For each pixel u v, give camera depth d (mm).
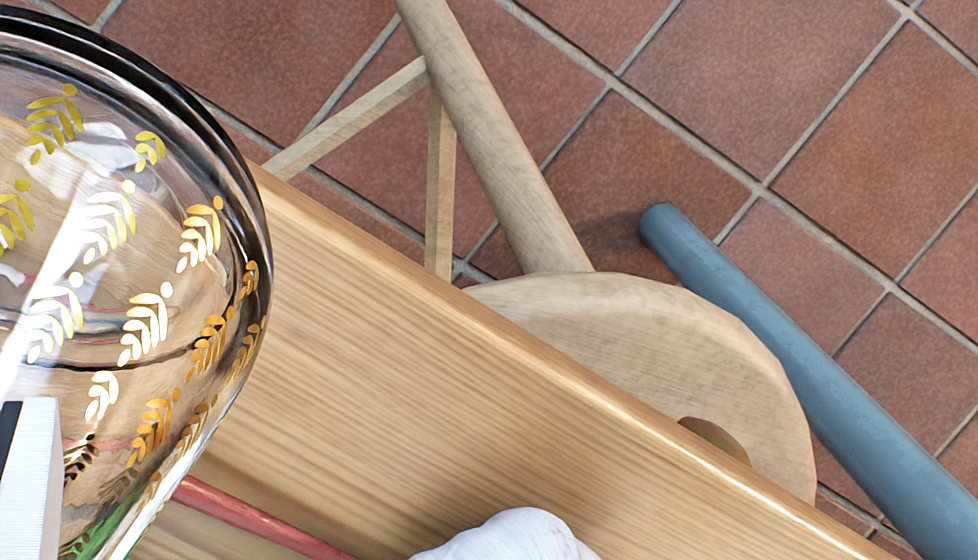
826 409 1374
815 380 1393
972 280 1726
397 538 635
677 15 1505
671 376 1020
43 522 197
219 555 614
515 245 1113
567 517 656
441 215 1278
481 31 1454
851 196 1639
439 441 624
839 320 1693
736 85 1552
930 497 1290
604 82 1510
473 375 617
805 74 1569
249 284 251
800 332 1436
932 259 1700
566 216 1551
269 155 1439
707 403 1036
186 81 1392
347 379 602
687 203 1585
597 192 1551
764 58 1549
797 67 1564
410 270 602
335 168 1463
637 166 1553
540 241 1097
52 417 211
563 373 632
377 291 592
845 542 709
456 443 627
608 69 1506
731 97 1555
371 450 616
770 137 1584
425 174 1491
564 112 1508
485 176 1149
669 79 1528
